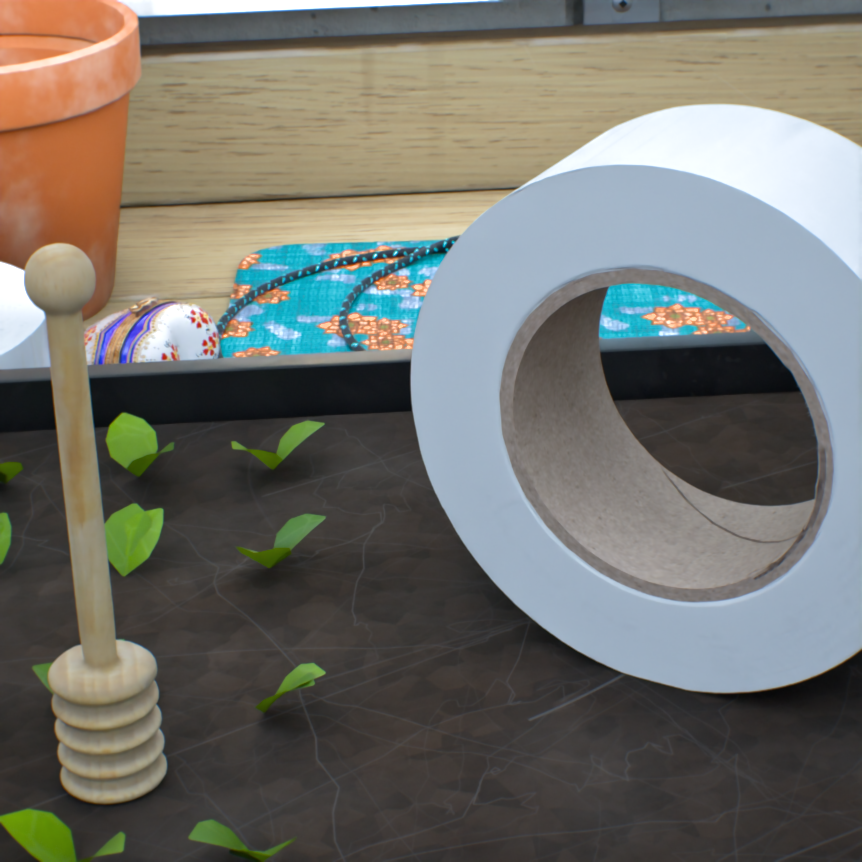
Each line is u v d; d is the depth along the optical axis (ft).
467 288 1.418
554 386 1.490
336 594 1.591
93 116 2.317
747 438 1.801
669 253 1.332
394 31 2.774
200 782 1.383
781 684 1.420
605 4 2.751
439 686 1.475
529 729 1.425
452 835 1.324
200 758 1.407
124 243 2.667
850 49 2.736
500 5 2.768
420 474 1.761
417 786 1.371
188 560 1.644
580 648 1.491
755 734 1.412
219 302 2.484
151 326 2.168
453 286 1.423
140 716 1.344
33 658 1.524
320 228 2.693
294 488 1.745
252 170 2.762
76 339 1.246
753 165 1.323
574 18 2.796
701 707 1.442
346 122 2.741
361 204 2.766
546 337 1.446
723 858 1.296
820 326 1.301
